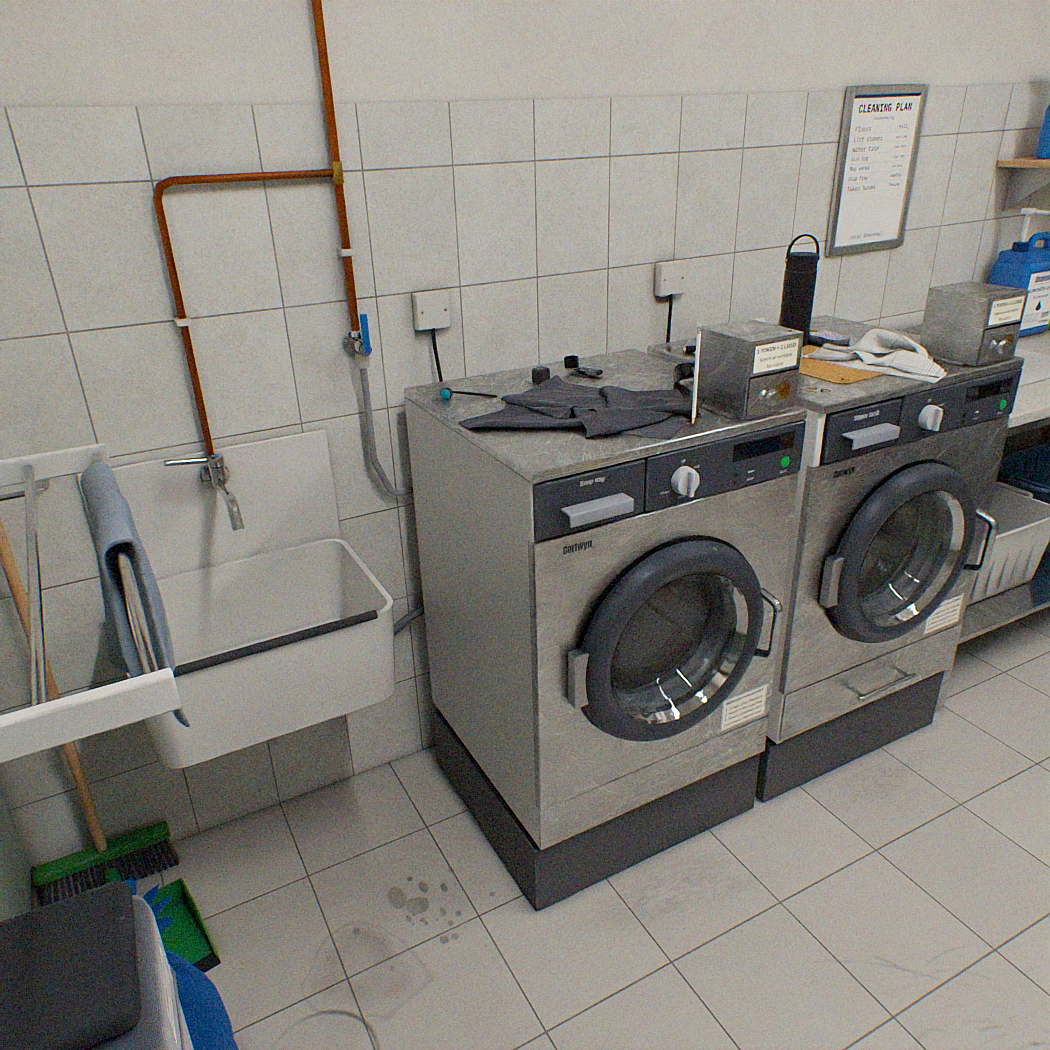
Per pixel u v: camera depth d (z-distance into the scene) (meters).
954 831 2.067
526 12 1.773
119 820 2.012
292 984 1.750
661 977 1.739
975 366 1.890
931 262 2.627
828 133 2.253
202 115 1.558
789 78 2.141
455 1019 1.672
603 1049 1.611
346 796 2.227
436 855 2.040
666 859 2.010
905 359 1.864
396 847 2.066
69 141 1.479
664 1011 1.675
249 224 1.662
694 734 1.885
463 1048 1.620
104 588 1.076
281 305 1.747
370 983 1.746
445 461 1.751
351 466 1.955
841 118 2.255
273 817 2.168
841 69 2.206
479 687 1.891
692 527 1.639
